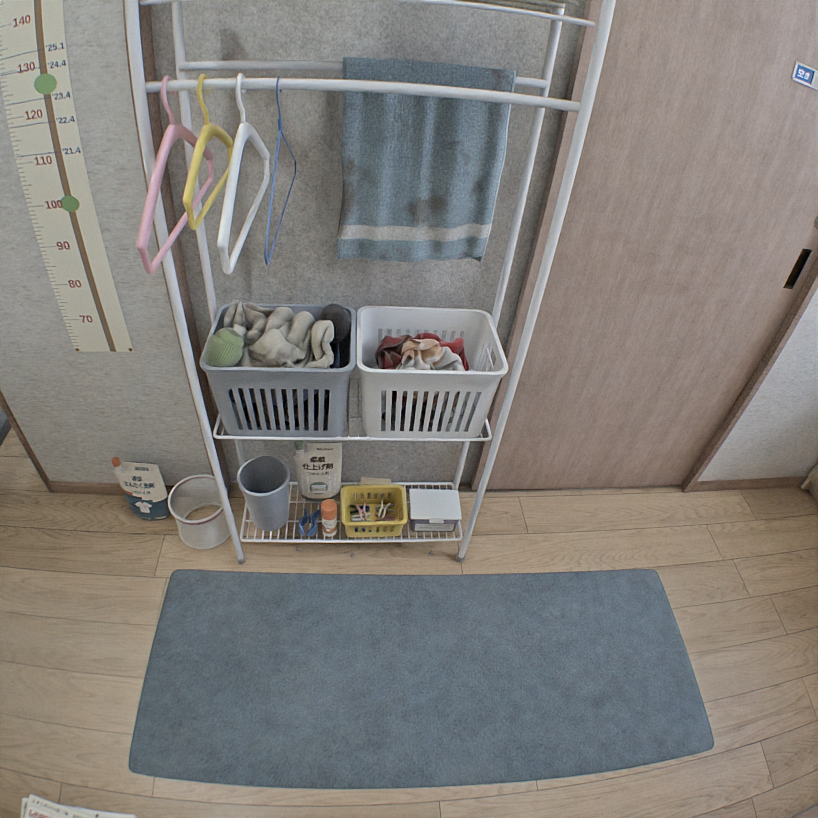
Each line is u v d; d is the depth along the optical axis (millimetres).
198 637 1319
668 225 1143
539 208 1147
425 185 986
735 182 1069
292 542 1574
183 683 1223
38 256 1058
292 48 889
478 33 890
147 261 656
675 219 1133
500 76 854
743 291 1278
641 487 1841
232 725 1162
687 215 1126
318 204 1111
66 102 845
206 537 1498
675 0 804
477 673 1314
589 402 1524
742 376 1493
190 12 820
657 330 1354
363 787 1087
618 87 929
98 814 842
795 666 1331
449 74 849
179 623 1342
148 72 853
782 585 1550
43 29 737
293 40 879
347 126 899
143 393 1356
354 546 1583
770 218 1131
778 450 1729
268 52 890
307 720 1192
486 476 1294
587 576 1554
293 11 842
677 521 1736
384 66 835
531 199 1132
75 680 1184
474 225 1061
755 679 1308
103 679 1200
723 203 1105
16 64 770
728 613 1474
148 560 1476
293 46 887
